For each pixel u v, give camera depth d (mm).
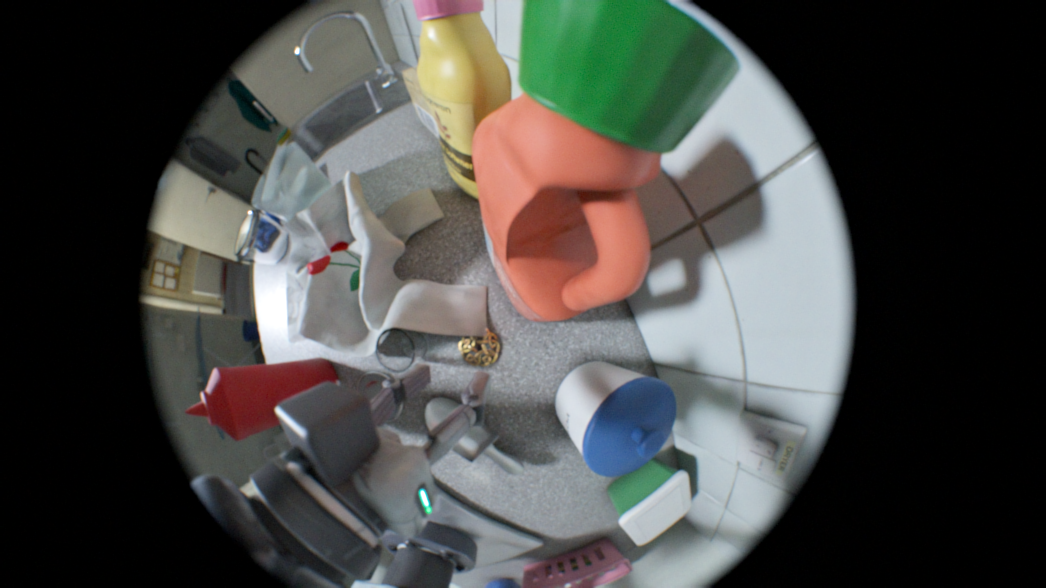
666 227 126
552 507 203
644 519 114
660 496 121
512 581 149
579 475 211
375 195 265
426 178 266
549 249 130
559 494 207
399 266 250
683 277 131
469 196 260
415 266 249
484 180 90
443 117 131
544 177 55
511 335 238
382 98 310
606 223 64
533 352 235
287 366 155
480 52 67
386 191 266
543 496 207
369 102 453
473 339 232
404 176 268
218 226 545
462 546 152
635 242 61
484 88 93
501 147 70
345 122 471
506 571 170
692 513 124
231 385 62
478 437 220
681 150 72
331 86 308
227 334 730
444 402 226
